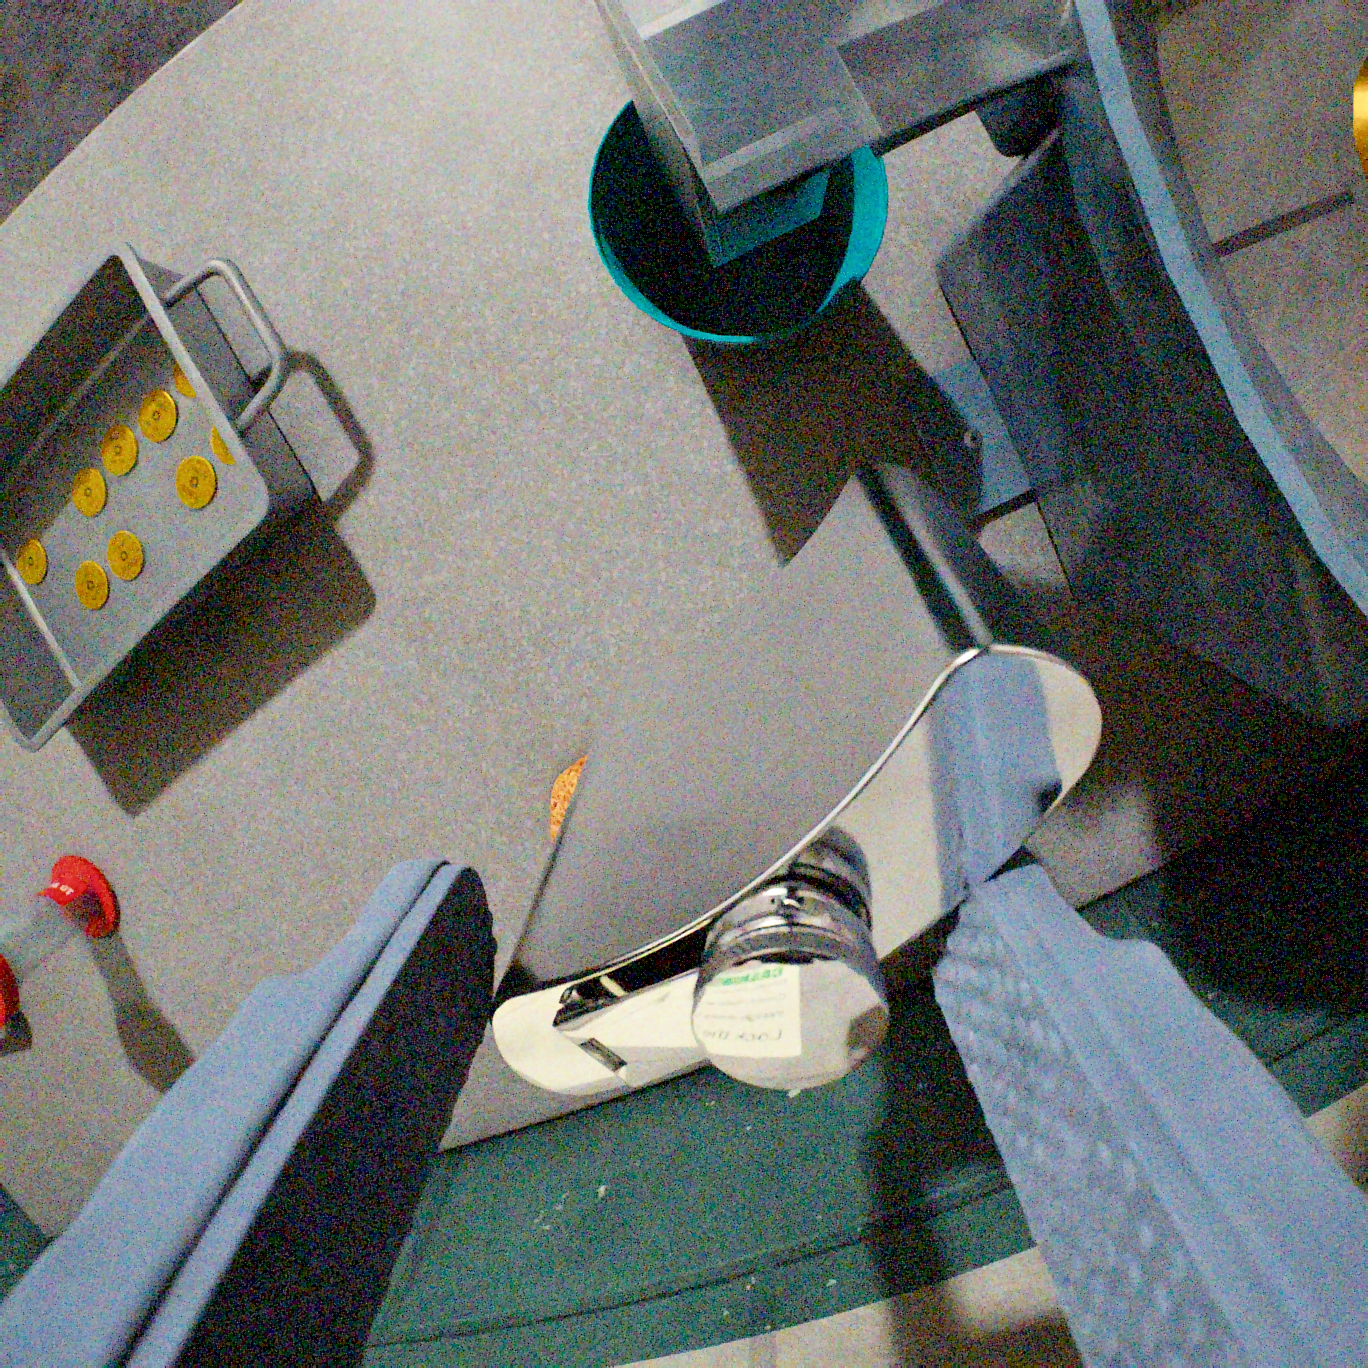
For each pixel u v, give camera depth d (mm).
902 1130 329
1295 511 94
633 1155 394
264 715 394
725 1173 354
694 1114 404
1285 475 93
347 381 350
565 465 355
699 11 144
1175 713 367
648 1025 103
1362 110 123
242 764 402
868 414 343
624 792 148
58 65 1052
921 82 122
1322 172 129
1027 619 94
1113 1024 66
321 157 323
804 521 356
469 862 407
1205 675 362
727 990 88
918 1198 291
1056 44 118
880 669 105
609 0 121
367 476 361
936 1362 222
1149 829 383
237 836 413
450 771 395
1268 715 365
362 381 350
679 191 195
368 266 336
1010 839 93
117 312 323
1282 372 141
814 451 348
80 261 337
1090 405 236
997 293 264
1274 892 331
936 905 98
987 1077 88
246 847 415
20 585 380
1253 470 133
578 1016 104
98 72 1059
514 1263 352
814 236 322
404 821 404
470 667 381
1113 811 382
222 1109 59
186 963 440
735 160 153
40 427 351
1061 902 91
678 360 341
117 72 1060
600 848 134
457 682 383
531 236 330
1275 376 115
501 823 401
